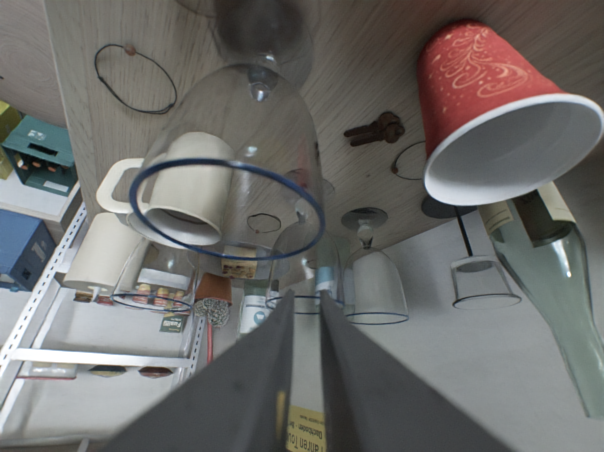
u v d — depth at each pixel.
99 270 0.365
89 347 1.429
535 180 0.151
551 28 0.169
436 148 0.130
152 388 1.510
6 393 1.172
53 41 0.187
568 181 0.290
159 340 1.625
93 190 0.356
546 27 0.169
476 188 0.170
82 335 1.432
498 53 0.134
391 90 0.214
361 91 0.215
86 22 0.176
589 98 0.211
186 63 0.200
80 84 0.217
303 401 0.566
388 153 0.276
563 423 0.238
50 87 0.516
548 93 0.106
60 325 1.398
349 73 0.202
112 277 0.373
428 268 0.408
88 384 1.367
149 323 1.632
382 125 0.242
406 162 0.287
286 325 0.068
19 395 1.216
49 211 1.573
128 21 0.175
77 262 0.366
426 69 0.169
